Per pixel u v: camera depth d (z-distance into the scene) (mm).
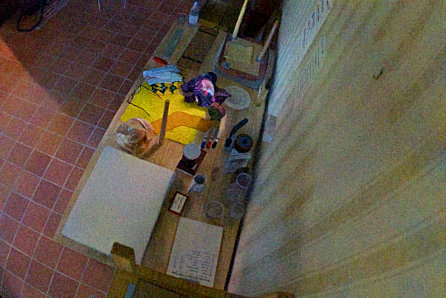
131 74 2795
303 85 1236
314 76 1117
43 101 2395
